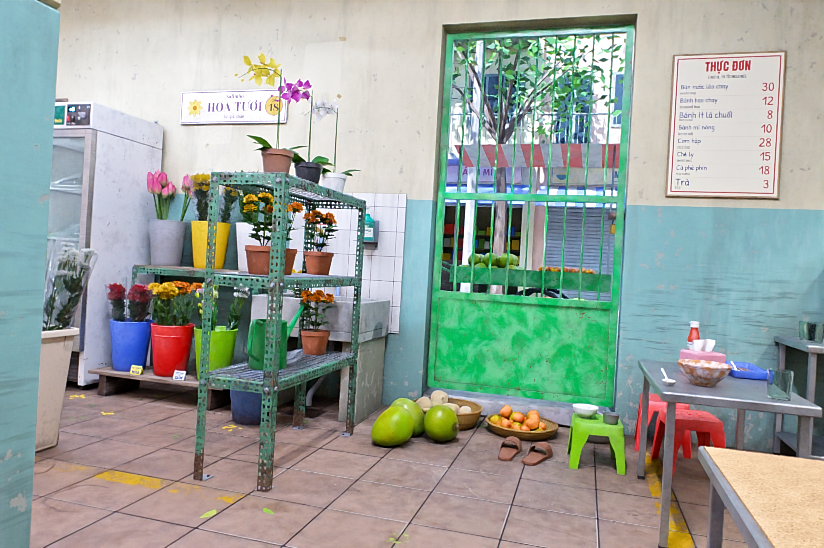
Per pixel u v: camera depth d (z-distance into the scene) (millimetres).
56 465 2301
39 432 2425
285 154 2300
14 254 969
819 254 3010
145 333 3523
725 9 3147
